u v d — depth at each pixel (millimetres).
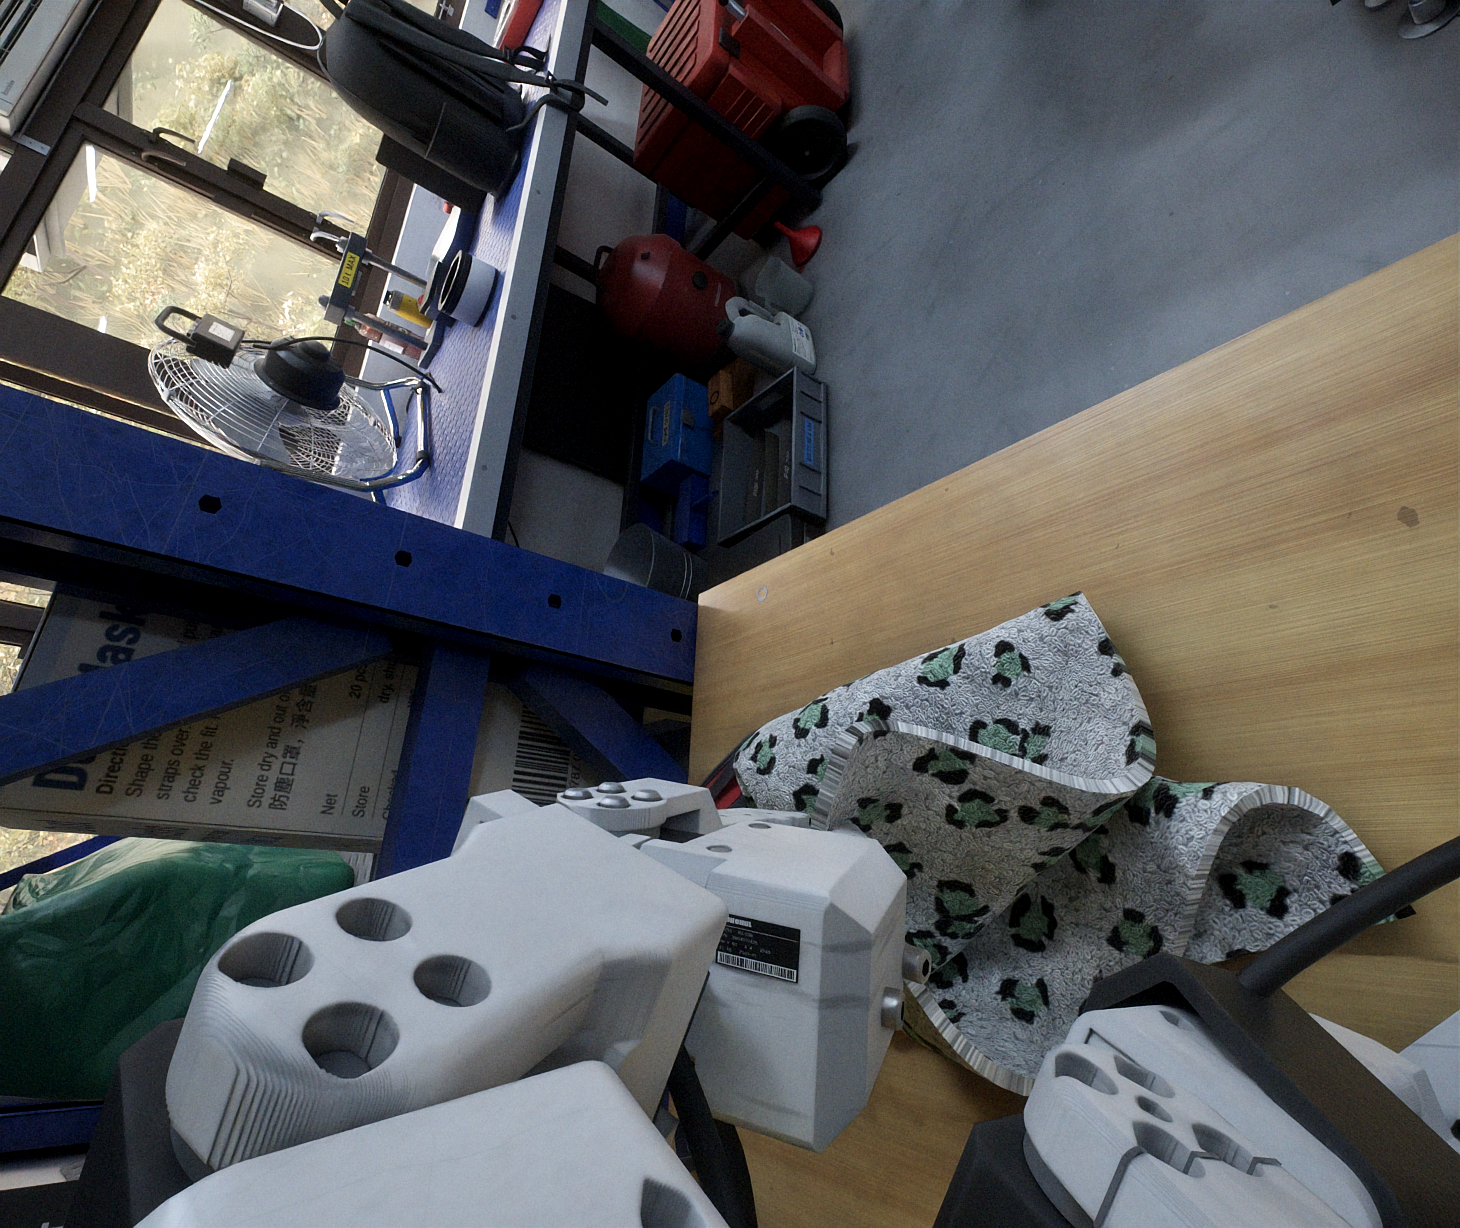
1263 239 1098
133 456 278
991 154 1627
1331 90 1076
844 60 2127
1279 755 182
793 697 335
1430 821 157
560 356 2370
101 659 323
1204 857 170
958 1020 212
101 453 272
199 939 682
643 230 2825
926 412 1579
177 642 342
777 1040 104
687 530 2164
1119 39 1420
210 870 701
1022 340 1418
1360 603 177
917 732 186
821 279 2054
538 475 2226
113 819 310
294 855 786
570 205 2626
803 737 258
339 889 750
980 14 1790
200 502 337
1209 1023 99
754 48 1934
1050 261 1414
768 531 1737
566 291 2464
